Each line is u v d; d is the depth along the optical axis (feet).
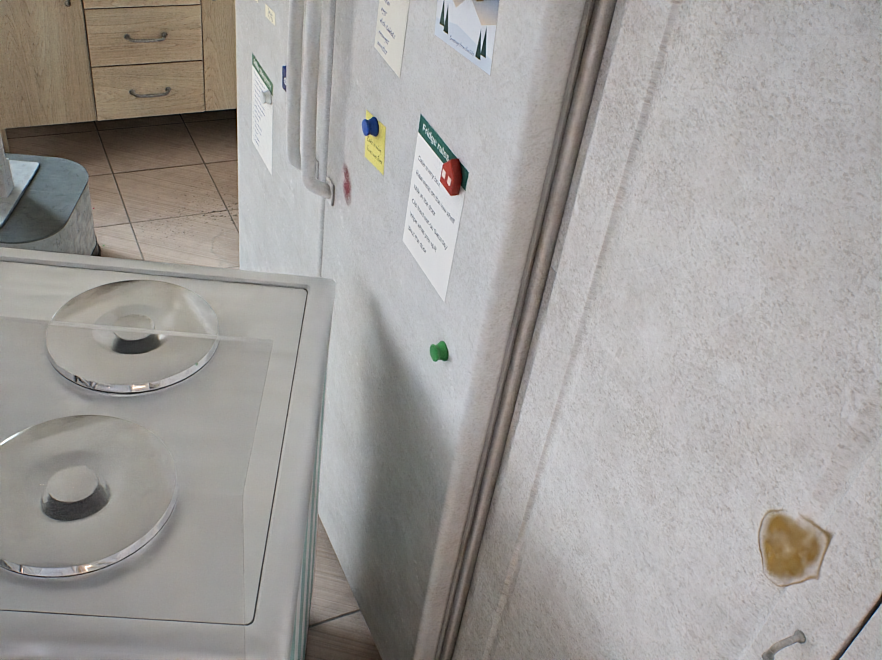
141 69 10.685
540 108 3.194
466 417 4.167
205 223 10.410
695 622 3.143
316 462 4.881
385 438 5.217
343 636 6.607
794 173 2.390
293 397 4.212
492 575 4.642
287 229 6.301
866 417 2.328
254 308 4.705
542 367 3.787
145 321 4.396
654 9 2.765
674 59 2.727
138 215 10.375
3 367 4.162
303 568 4.355
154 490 3.642
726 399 2.791
